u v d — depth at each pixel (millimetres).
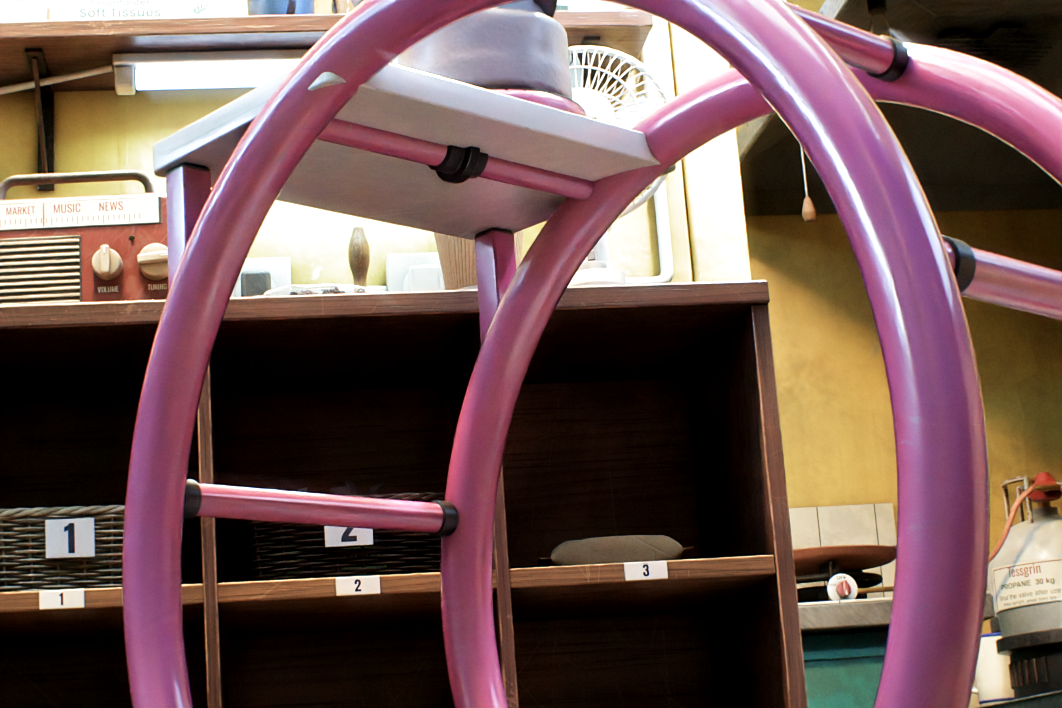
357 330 2037
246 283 2276
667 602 2173
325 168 1606
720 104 1587
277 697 2213
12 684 2181
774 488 1996
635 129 1657
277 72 2288
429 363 2202
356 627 2212
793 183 5036
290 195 1667
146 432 1545
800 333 4949
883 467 4888
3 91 2318
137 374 2161
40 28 2207
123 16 2253
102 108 2370
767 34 1104
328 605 1985
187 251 1527
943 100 1423
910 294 1011
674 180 2433
